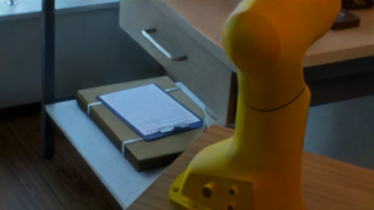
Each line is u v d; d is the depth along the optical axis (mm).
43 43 3100
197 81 2142
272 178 1499
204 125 2696
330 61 2034
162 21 2252
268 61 1342
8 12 3311
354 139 2693
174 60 2157
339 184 1674
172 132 2982
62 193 3108
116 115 3066
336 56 2036
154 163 2865
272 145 1475
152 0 2254
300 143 1501
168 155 2883
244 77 1421
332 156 2801
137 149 2887
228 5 2211
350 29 2133
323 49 2027
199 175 1555
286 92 1424
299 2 1385
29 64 3435
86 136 3021
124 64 3625
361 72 2171
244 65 1358
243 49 1340
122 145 2922
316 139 2861
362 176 1703
